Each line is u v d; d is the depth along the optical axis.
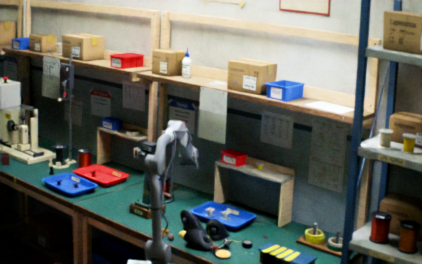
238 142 3.678
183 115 3.913
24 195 5.064
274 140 3.520
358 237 2.843
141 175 4.089
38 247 4.608
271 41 3.459
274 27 3.395
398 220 2.875
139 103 4.137
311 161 3.388
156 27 3.903
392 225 2.896
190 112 3.875
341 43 3.196
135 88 4.145
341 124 3.252
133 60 3.916
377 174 3.154
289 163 3.478
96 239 4.403
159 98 3.942
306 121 3.381
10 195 5.254
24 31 4.737
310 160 3.391
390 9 3.004
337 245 3.071
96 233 4.572
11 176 3.888
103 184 3.812
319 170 3.363
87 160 4.111
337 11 3.188
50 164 4.142
